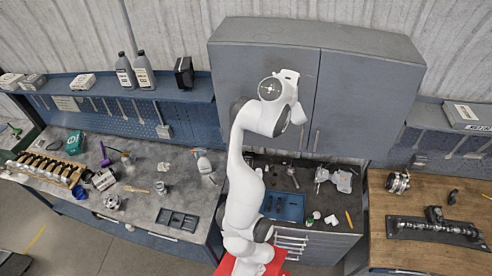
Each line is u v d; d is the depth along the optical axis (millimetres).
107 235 2411
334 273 2001
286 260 1990
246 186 765
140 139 2092
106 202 1590
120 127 2021
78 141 2017
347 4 997
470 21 898
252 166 1818
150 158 1940
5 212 2644
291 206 1571
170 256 2252
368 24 1021
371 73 899
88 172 1863
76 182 1801
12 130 2392
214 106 1609
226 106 1215
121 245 2333
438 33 958
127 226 2184
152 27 1322
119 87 1486
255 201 772
